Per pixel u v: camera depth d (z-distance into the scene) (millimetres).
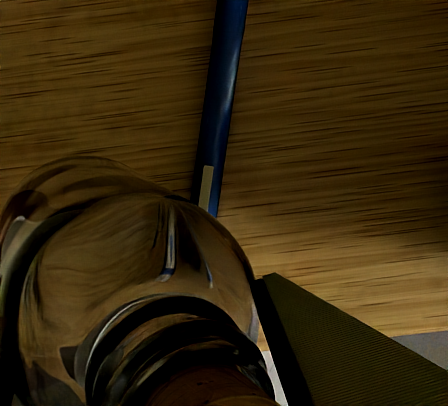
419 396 50
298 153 206
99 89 206
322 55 204
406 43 203
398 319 210
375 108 205
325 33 203
